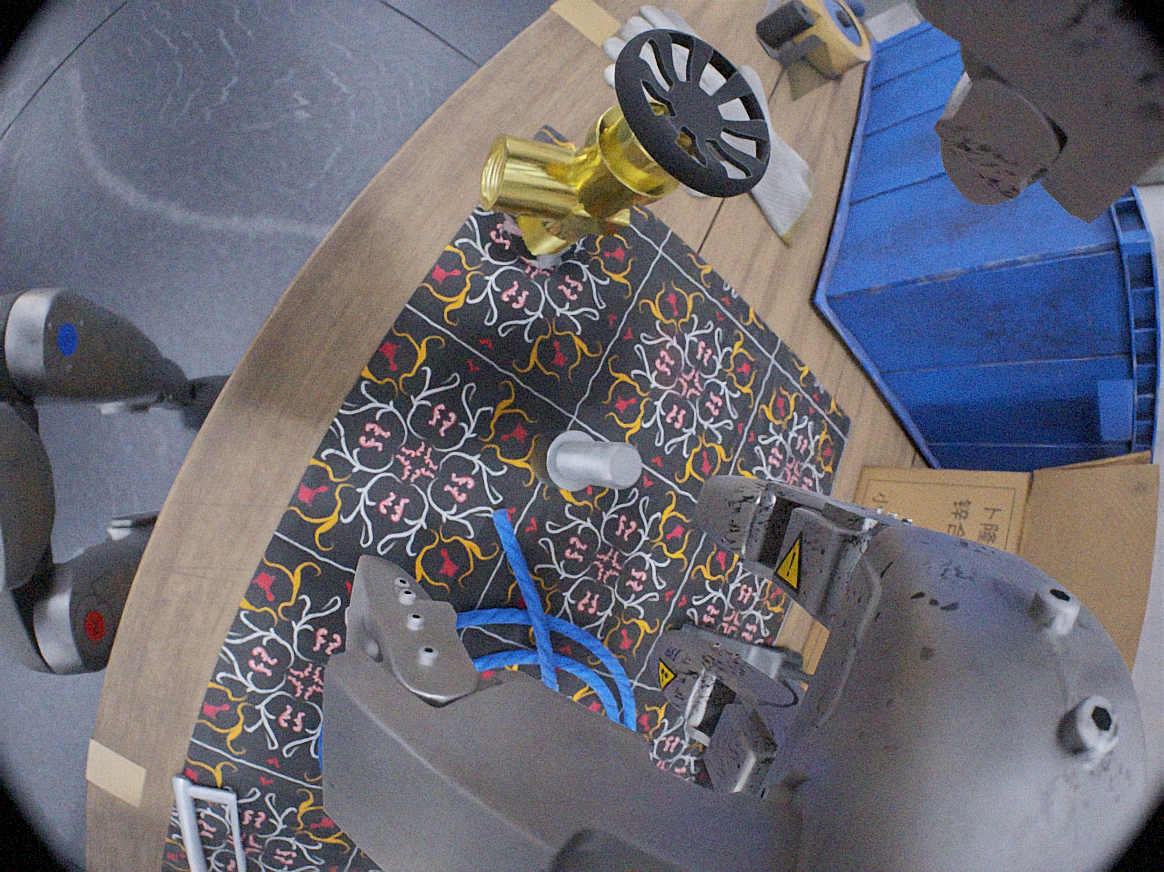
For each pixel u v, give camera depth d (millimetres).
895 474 389
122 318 332
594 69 281
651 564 294
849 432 410
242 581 184
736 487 142
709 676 133
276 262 883
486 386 244
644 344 293
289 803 181
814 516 105
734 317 333
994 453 418
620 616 283
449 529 234
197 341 802
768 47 381
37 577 212
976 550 58
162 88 695
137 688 150
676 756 308
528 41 257
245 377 188
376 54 961
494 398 247
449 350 235
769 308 356
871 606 54
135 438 731
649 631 295
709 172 139
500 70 248
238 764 171
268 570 189
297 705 190
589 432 274
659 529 297
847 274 365
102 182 651
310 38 871
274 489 194
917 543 60
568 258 265
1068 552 226
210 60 748
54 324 227
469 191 241
